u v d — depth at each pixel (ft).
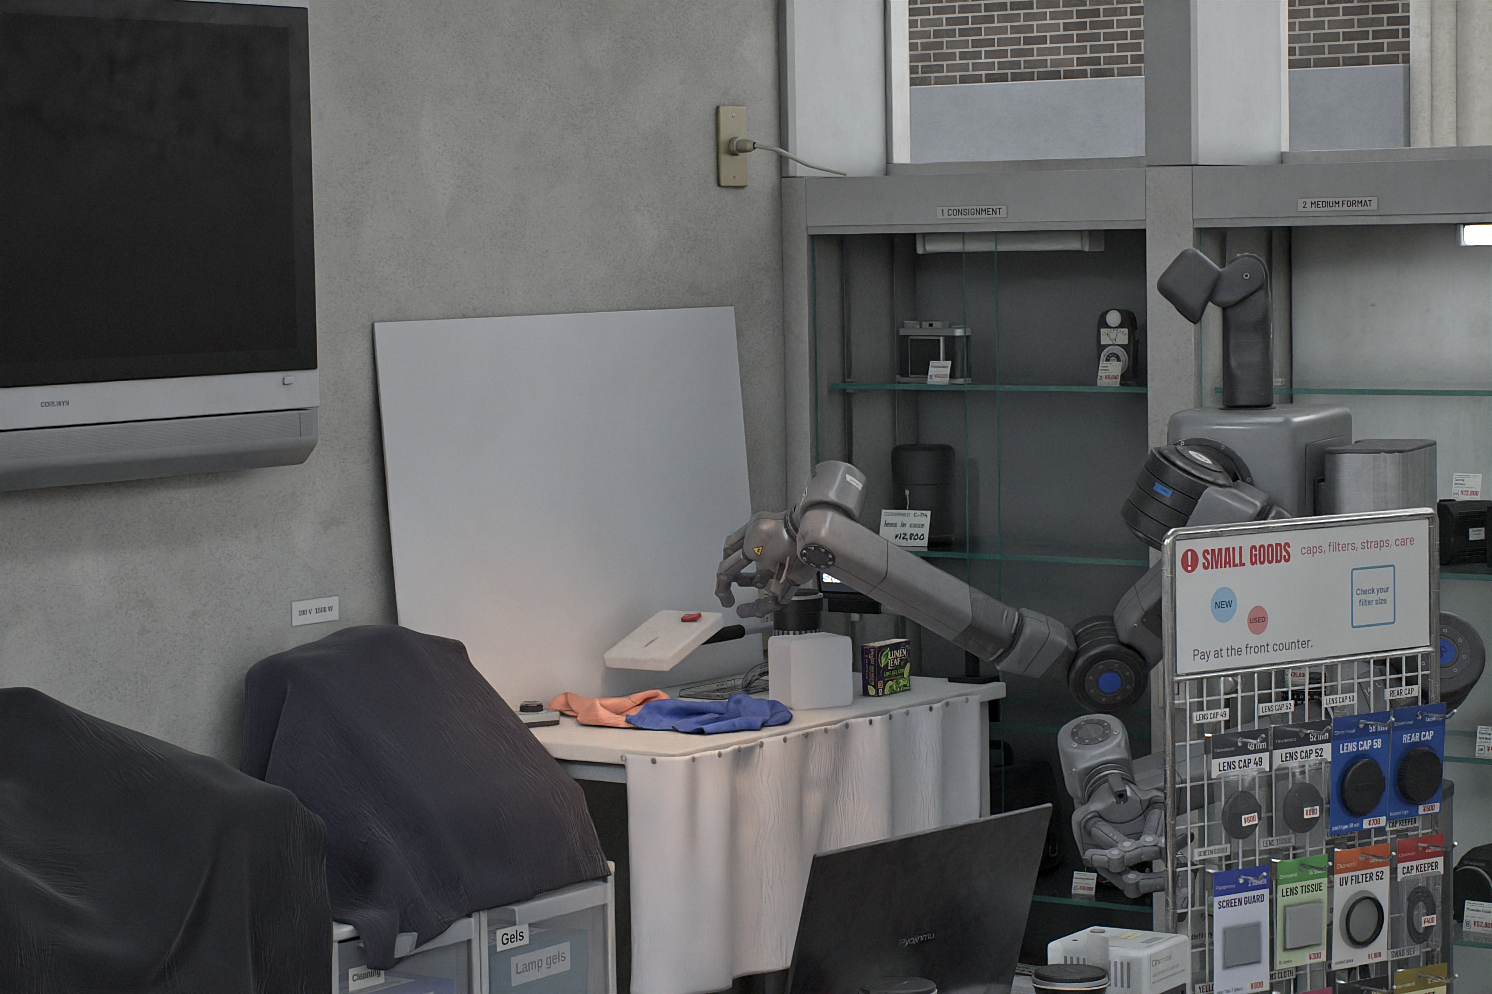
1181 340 16.881
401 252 15.809
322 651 14.952
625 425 17.049
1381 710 13.700
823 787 15.937
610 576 16.894
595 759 15.303
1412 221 16.183
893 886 11.197
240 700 15.061
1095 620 15.876
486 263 16.281
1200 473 13.915
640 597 17.070
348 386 15.552
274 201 14.667
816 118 18.315
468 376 16.142
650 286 17.278
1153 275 16.943
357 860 14.293
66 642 14.250
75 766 13.416
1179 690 16.994
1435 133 28.152
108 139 13.906
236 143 14.479
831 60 18.410
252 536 15.093
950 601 15.593
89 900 12.975
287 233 14.734
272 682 14.800
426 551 15.847
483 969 14.553
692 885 15.122
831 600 17.588
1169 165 16.861
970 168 18.559
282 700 14.805
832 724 15.994
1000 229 17.428
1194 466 13.932
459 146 16.107
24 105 13.550
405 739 14.737
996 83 30.567
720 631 17.153
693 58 17.508
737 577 16.374
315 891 13.737
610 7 16.967
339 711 14.644
